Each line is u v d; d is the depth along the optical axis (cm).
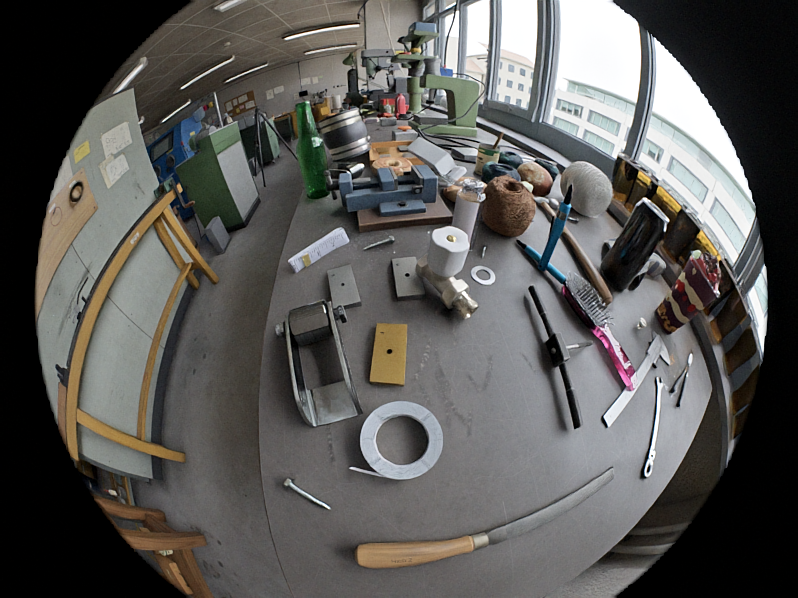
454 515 12.0
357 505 12.7
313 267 28.2
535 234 33.1
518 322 22.9
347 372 17.1
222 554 32.1
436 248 19.3
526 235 32.8
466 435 16.3
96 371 30.3
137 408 56.2
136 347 69.5
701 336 16.9
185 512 41.5
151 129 213.2
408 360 20.7
